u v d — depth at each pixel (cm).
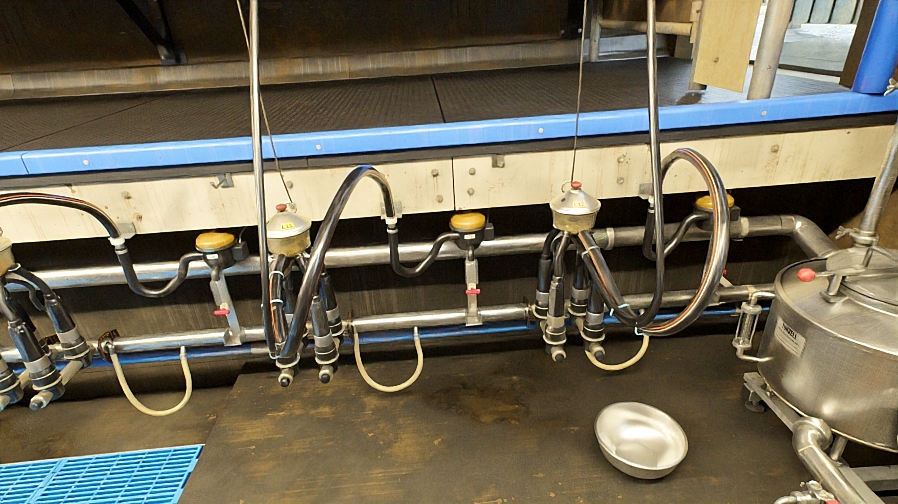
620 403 146.6
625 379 170.2
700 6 168.6
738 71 149.2
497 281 184.6
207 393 194.5
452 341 195.3
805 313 116.9
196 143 129.7
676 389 164.6
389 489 136.5
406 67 284.2
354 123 164.5
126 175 132.9
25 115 219.0
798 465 136.4
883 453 138.7
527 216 173.4
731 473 135.2
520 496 132.2
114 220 139.5
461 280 183.5
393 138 131.2
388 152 134.1
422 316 160.4
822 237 158.4
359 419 160.6
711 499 128.6
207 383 197.7
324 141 130.5
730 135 137.8
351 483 139.0
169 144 129.8
